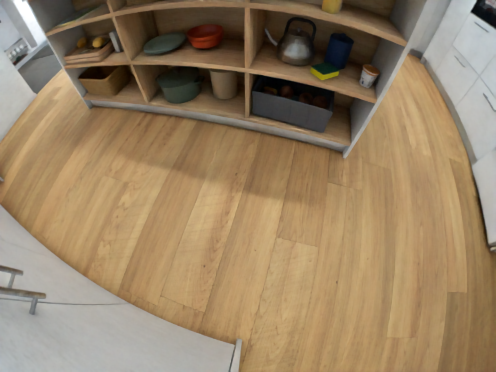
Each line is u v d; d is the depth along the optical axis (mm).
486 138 881
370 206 911
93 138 1085
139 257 776
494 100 784
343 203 917
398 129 1174
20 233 561
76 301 365
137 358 265
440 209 902
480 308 608
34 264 395
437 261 766
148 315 559
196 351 410
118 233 819
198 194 925
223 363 383
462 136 1193
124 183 940
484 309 600
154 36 888
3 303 155
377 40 687
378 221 874
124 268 748
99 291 550
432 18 1344
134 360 253
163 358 309
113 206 879
